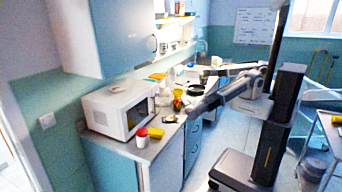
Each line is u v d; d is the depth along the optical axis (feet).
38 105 3.486
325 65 10.087
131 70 5.768
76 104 4.222
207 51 12.817
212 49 12.638
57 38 3.479
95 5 2.865
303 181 5.907
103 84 4.840
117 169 4.173
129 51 3.773
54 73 3.644
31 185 3.789
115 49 3.414
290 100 4.153
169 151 4.569
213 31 12.153
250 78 4.162
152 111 4.778
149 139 4.111
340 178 5.984
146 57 4.353
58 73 3.716
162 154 4.217
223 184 5.752
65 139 4.134
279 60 11.021
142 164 3.769
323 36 9.764
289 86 4.067
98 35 3.018
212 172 5.987
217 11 11.577
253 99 4.250
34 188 3.856
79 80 4.177
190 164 6.453
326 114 5.460
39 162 3.663
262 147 4.886
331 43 9.618
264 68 4.867
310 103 11.109
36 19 3.196
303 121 8.428
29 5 3.068
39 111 3.522
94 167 4.668
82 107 4.384
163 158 4.312
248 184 5.409
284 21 3.964
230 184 5.628
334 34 9.565
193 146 6.368
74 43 3.308
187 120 5.252
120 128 3.856
